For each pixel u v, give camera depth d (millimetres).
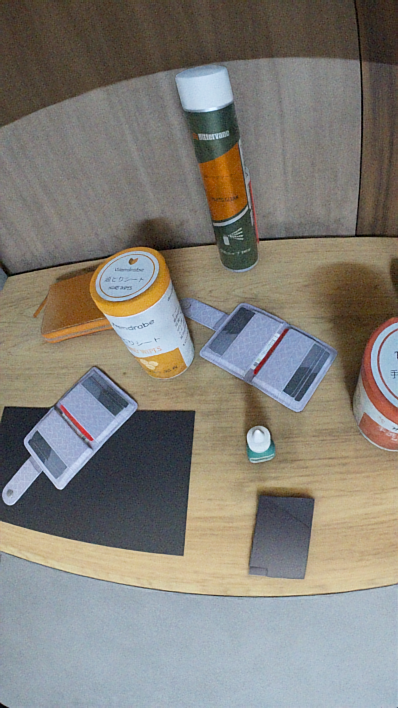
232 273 610
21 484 470
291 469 423
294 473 419
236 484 427
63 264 750
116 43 355
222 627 477
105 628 498
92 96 430
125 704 395
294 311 545
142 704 395
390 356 355
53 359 589
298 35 331
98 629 498
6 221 641
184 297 602
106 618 510
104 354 572
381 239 593
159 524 414
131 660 456
